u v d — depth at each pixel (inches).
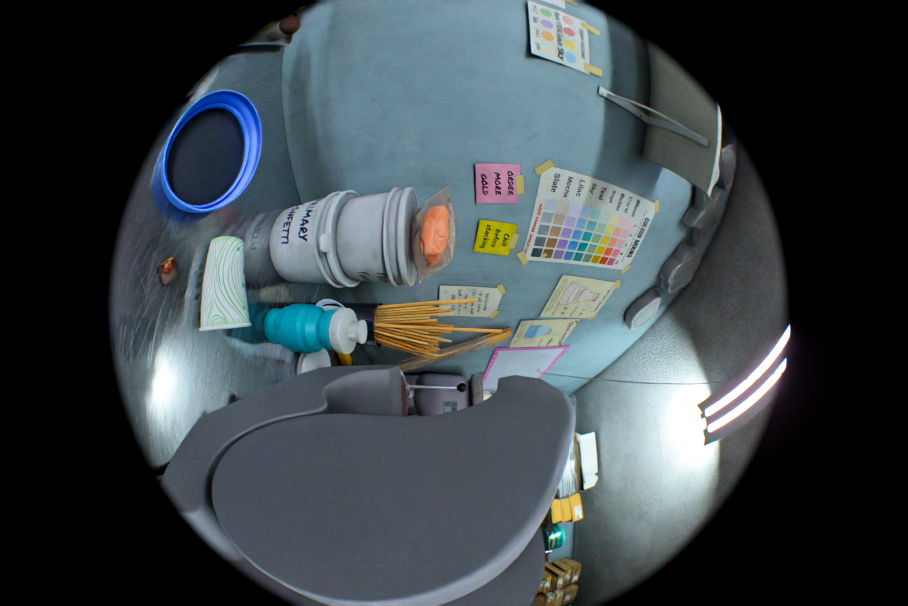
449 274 24.83
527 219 19.07
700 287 19.47
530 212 18.45
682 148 5.42
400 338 14.70
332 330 10.58
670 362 26.80
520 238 20.84
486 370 45.15
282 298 12.77
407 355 40.17
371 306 15.56
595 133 11.08
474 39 5.81
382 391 3.51
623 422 37.62
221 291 5.52
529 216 18.80
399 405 4.48
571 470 38.91
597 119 9.90
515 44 5.75
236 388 7.50
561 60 6.01
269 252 10.84
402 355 40.23
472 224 19.82
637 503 19.49
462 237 20.99
